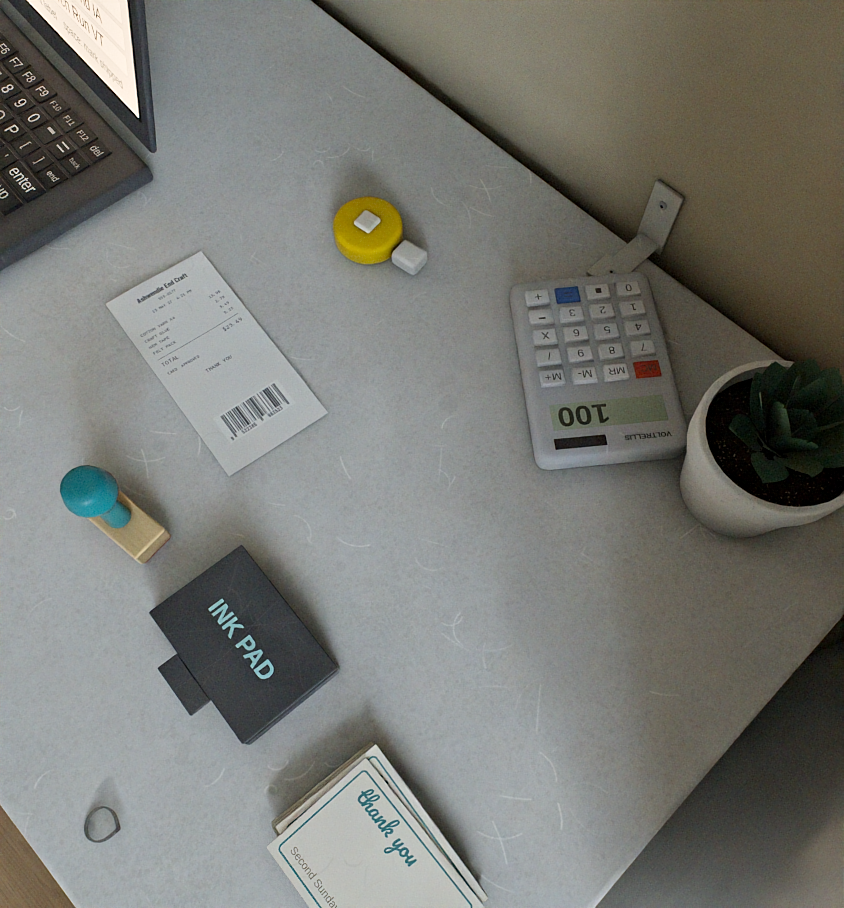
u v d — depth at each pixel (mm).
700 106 473
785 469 424
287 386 534
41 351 547
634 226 583
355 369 540
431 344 547
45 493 509
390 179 600
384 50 665
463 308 558
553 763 447
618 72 501
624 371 516
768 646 470
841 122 418
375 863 415
